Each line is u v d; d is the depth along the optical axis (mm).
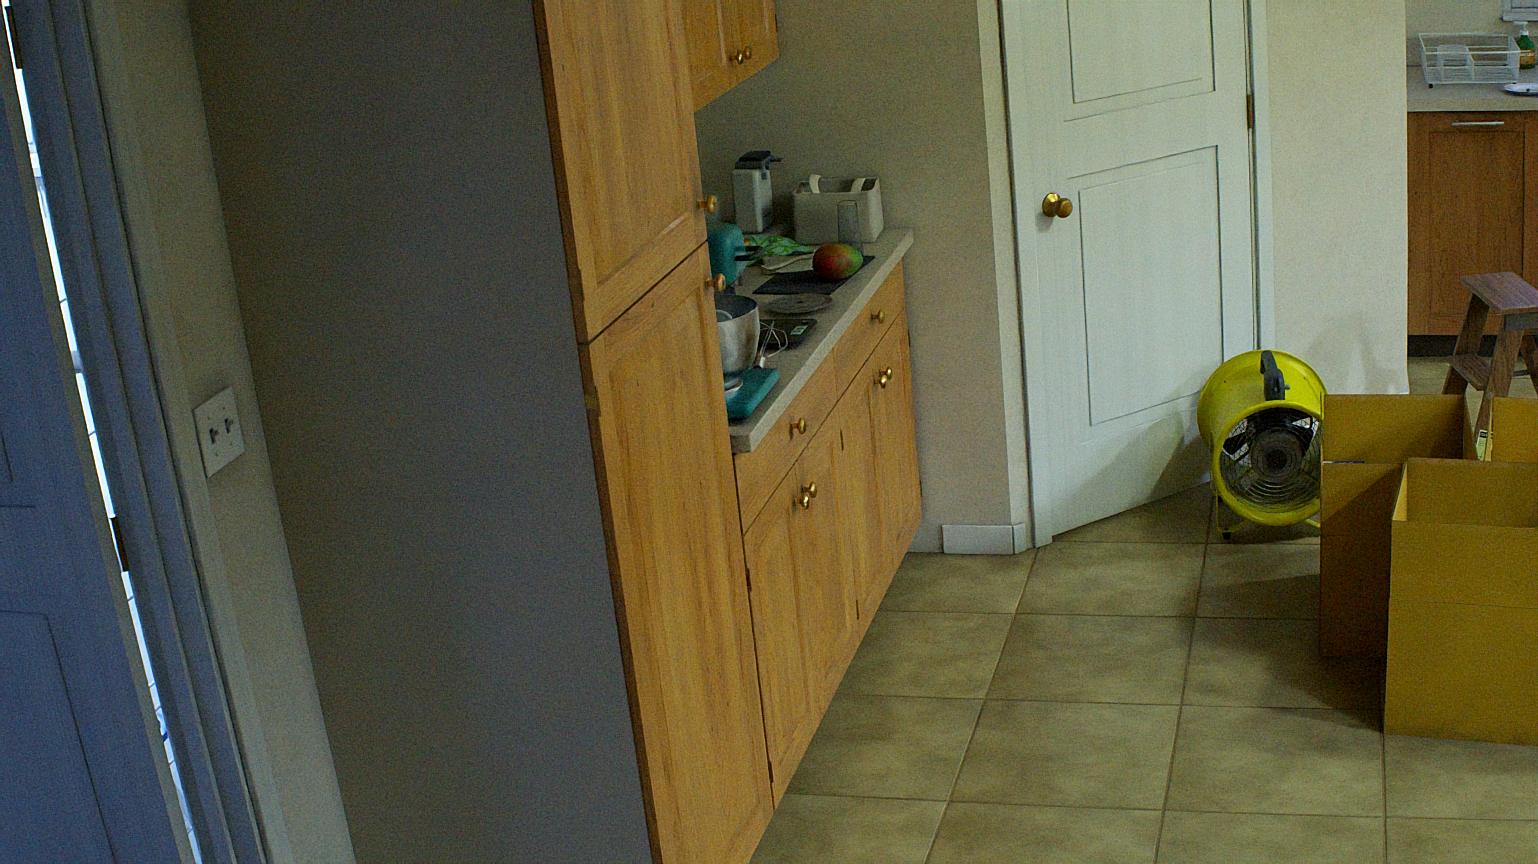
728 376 3606
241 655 2971
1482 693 3888
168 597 2885
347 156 2842
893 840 3845
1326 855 3608
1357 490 4213
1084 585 4889
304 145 2855
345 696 3220
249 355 3021
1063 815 3864
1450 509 4144
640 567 3075
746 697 3630
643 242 3092
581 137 2825
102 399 2792
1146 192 5035
